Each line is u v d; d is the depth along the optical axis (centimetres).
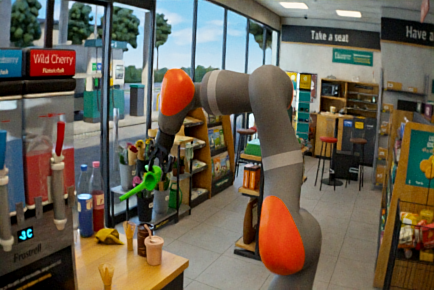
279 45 935.5
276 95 109.1
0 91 77.5
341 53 857.4
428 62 585.2
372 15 725.4
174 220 447.2
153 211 437.4
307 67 905.8
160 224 415.6
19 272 89.9
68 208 108.0
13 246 88.1
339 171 690.2
